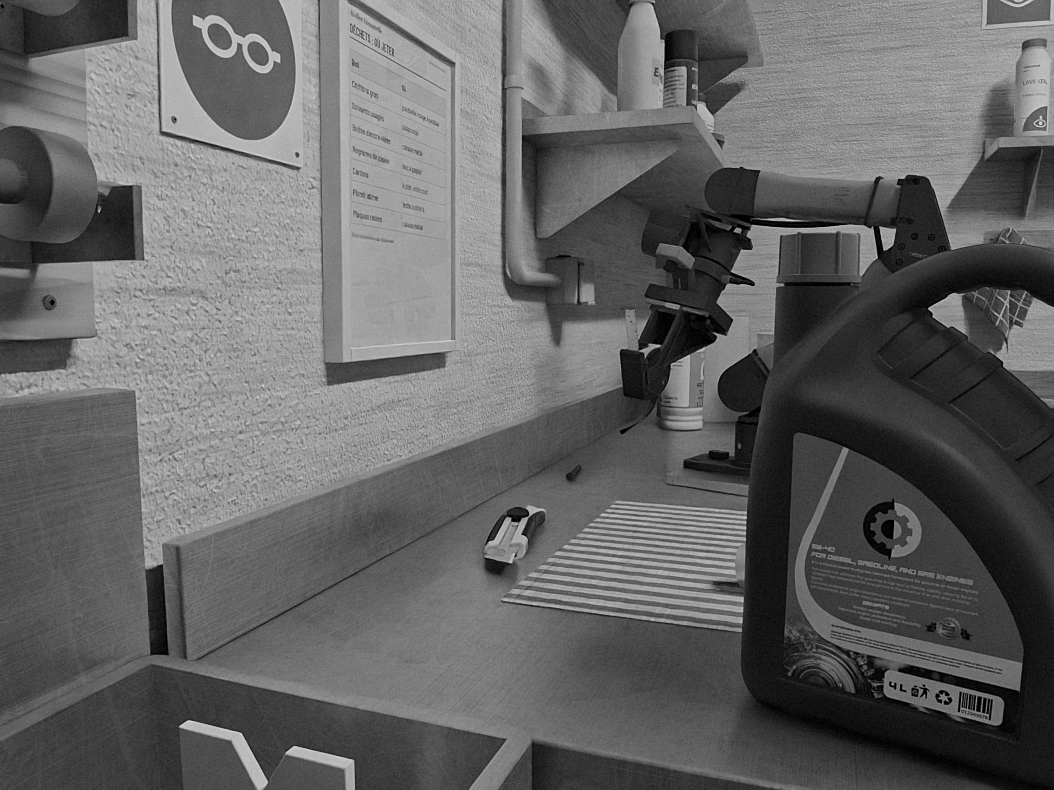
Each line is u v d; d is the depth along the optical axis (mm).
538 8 1145
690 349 1051
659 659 526
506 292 1079
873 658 409
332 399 708
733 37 1725
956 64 1835
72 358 458
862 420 402
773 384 445
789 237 463
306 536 624
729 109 2021
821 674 427
